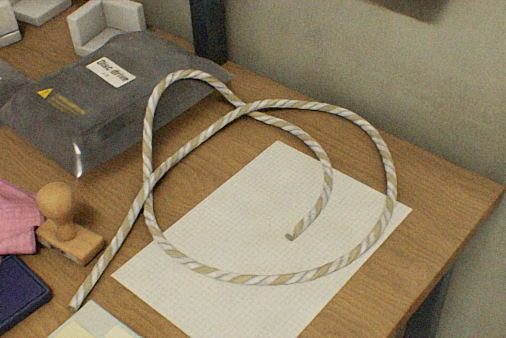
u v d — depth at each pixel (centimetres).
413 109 69.0
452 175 66.0
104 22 85.9
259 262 58.6
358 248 58.2
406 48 65.2
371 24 66.5
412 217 62.0
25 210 63.2
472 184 64.9
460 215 61.9
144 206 63.2
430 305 73.5
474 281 77.2
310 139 69.5
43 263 59.6
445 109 66.2
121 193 65.9
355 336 52.7
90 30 84.0
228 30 82.1
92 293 56.9
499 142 64.0
